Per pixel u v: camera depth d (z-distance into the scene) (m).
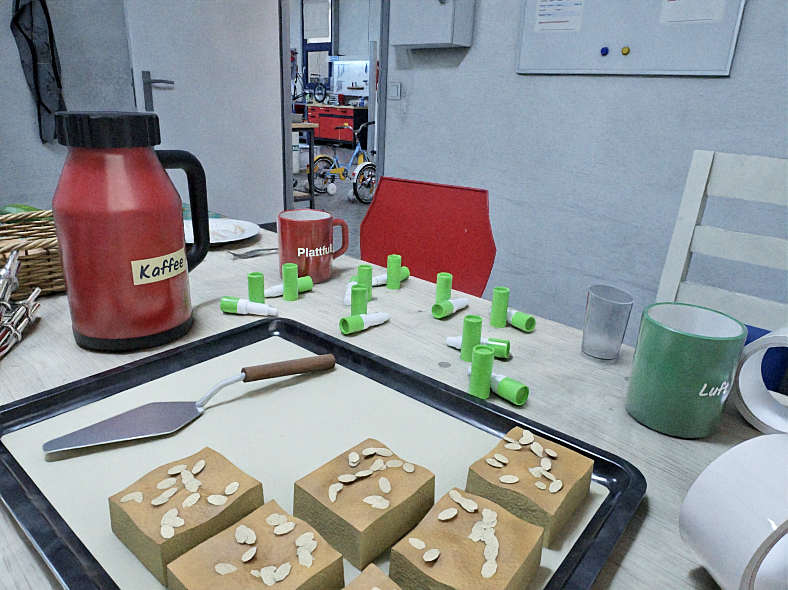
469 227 1.420
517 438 0.394
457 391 0.481
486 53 2.376
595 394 0.522
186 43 2.894
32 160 2.937
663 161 1.989
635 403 0.477
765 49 1.706
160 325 0.568
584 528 0.350
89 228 0.510
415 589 0.286
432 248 1.498
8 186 2.886
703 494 0.295
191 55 2.930
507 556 0.290
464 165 2.589
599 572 0.300
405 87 2.723
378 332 0.638
